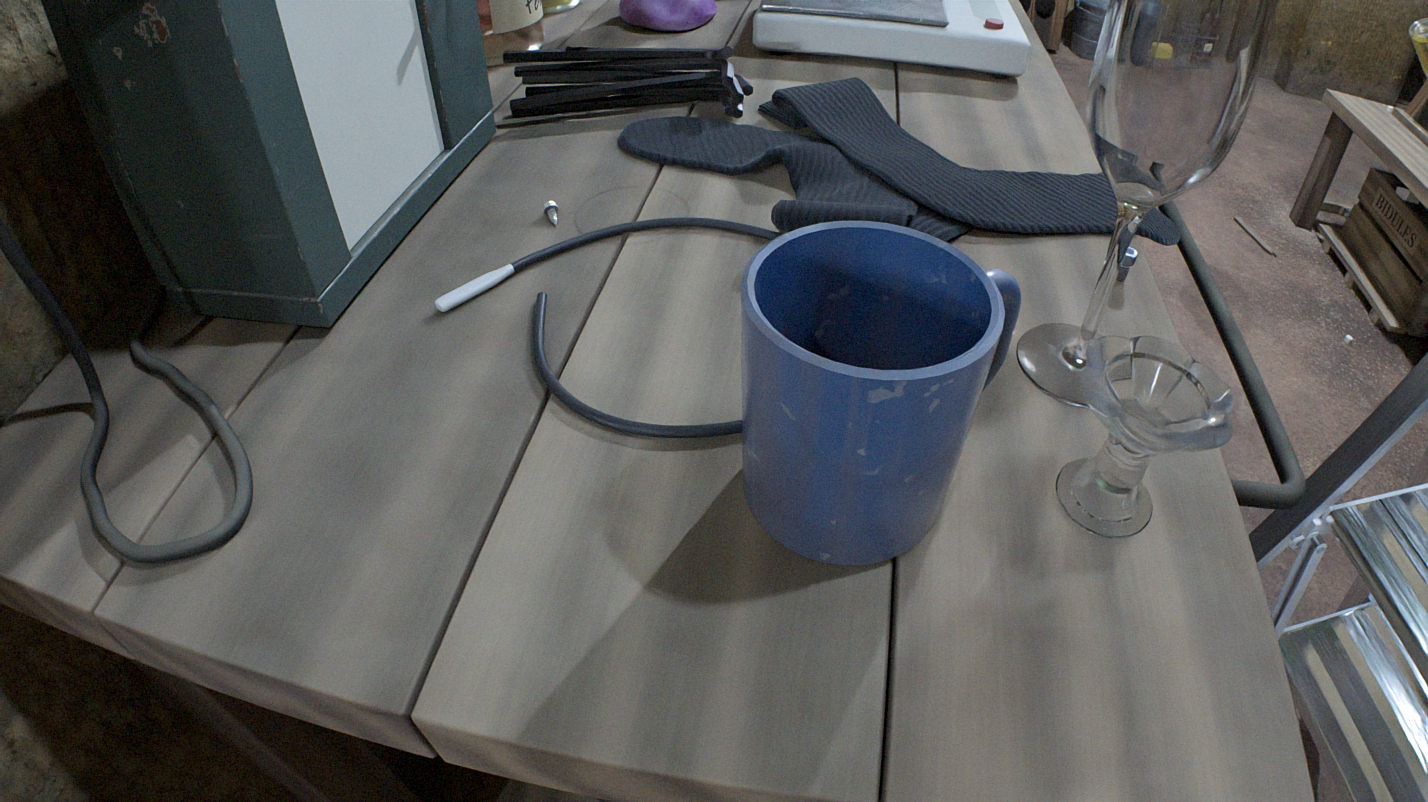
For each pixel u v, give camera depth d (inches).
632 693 9.31
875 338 11.36
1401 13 99.59
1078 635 9.77
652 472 11.91
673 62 20.83
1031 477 11.79
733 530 11.13
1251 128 101.14
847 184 17.79
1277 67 117.46
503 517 11.26
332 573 10.46
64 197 13.66
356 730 9.92
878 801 8.65
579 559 10.75
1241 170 90.08
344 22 13.10
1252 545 27.36
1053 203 17.58
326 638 9.70
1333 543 47.60
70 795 14.39
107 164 12.08
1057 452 12.16
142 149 11.74
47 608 10.29
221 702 15.71
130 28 10.06
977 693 9.24
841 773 8.56
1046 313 14.81
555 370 13.62
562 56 20.55
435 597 10.24
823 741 8.85
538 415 12.89
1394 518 23.67
